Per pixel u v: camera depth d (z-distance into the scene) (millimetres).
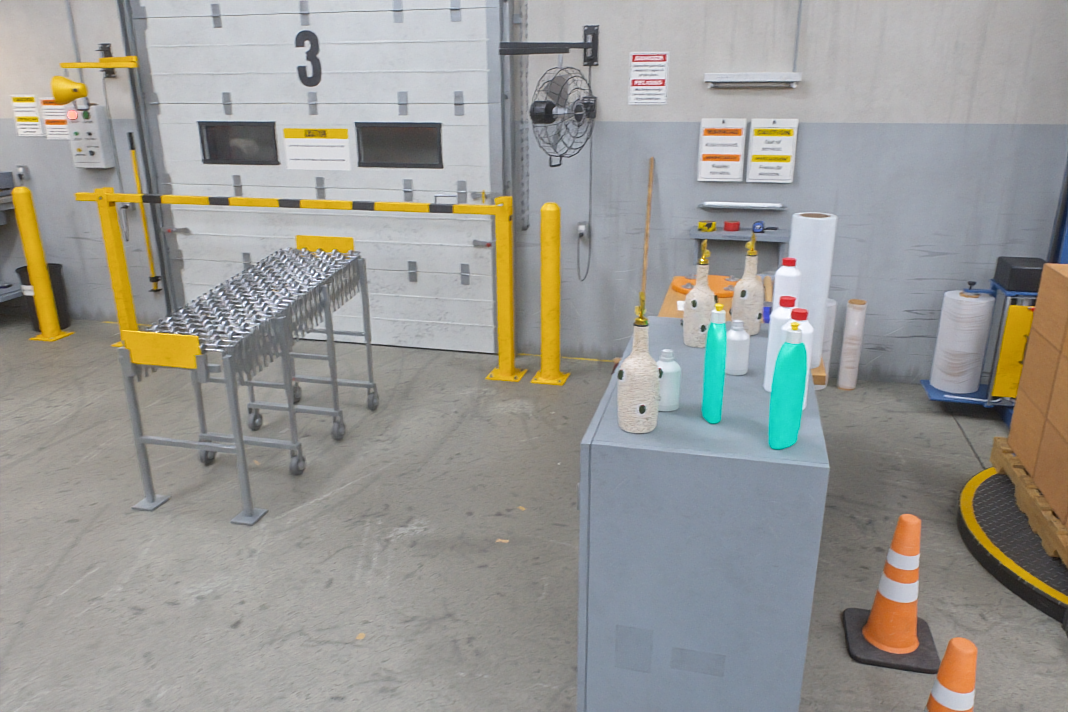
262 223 5512
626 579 1646
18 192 5461
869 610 2748
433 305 5386
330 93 5091
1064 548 2823
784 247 4578
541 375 4948
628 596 1657
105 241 5421
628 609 1668
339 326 5620
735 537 1553
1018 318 4059
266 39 5083
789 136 4539
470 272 5243
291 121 5218
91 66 5088
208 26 5152
